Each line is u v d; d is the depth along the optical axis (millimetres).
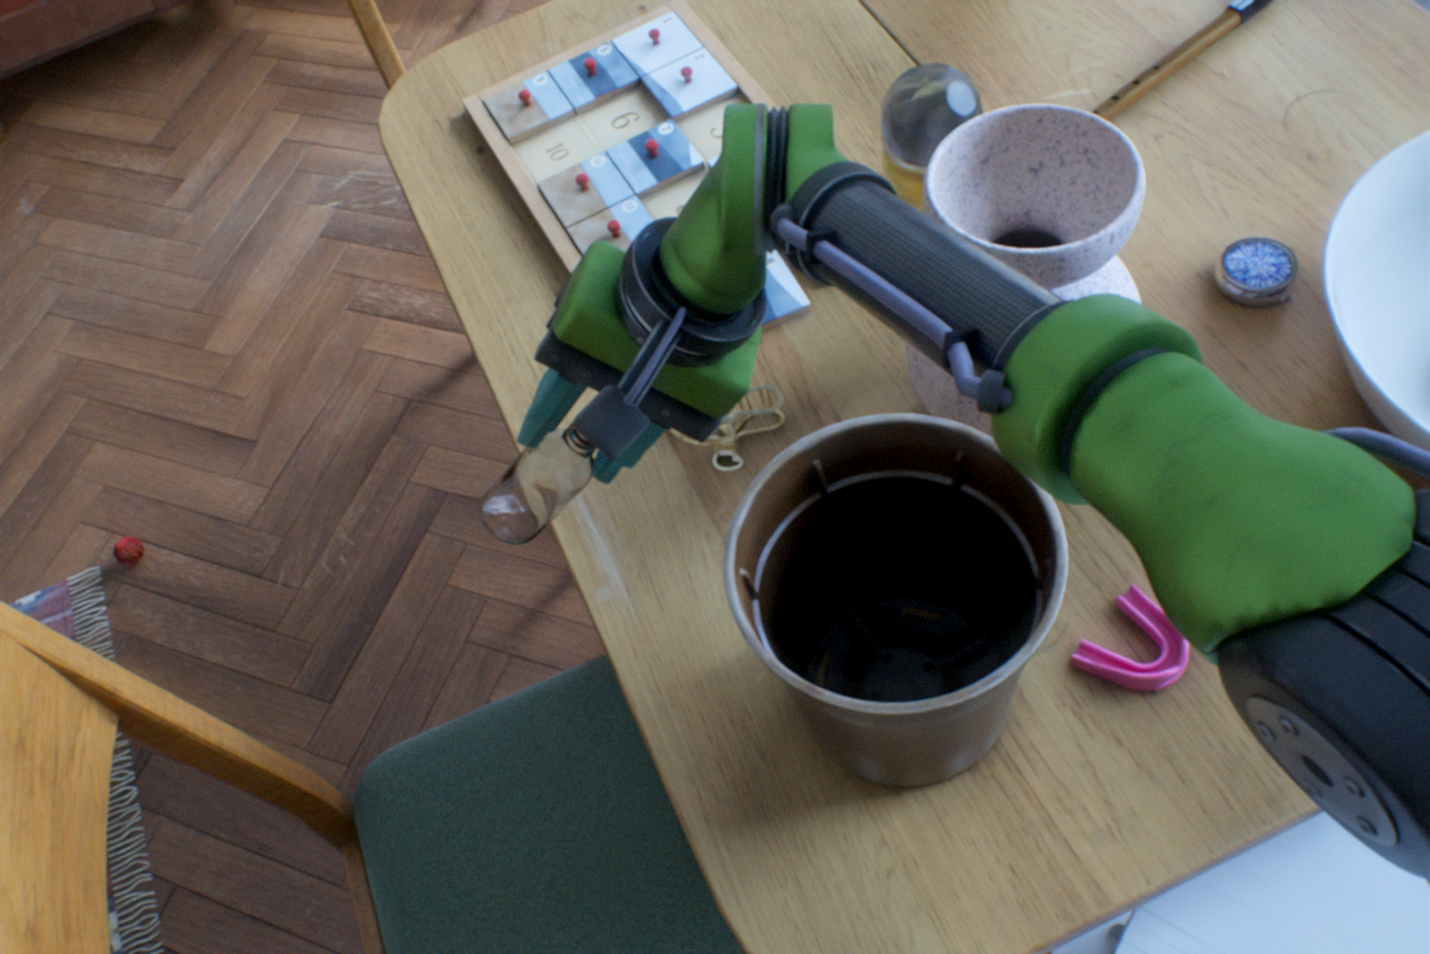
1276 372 803
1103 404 349
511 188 1022
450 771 1064
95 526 1886
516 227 996
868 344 872
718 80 1029
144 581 1813
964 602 735
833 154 492
